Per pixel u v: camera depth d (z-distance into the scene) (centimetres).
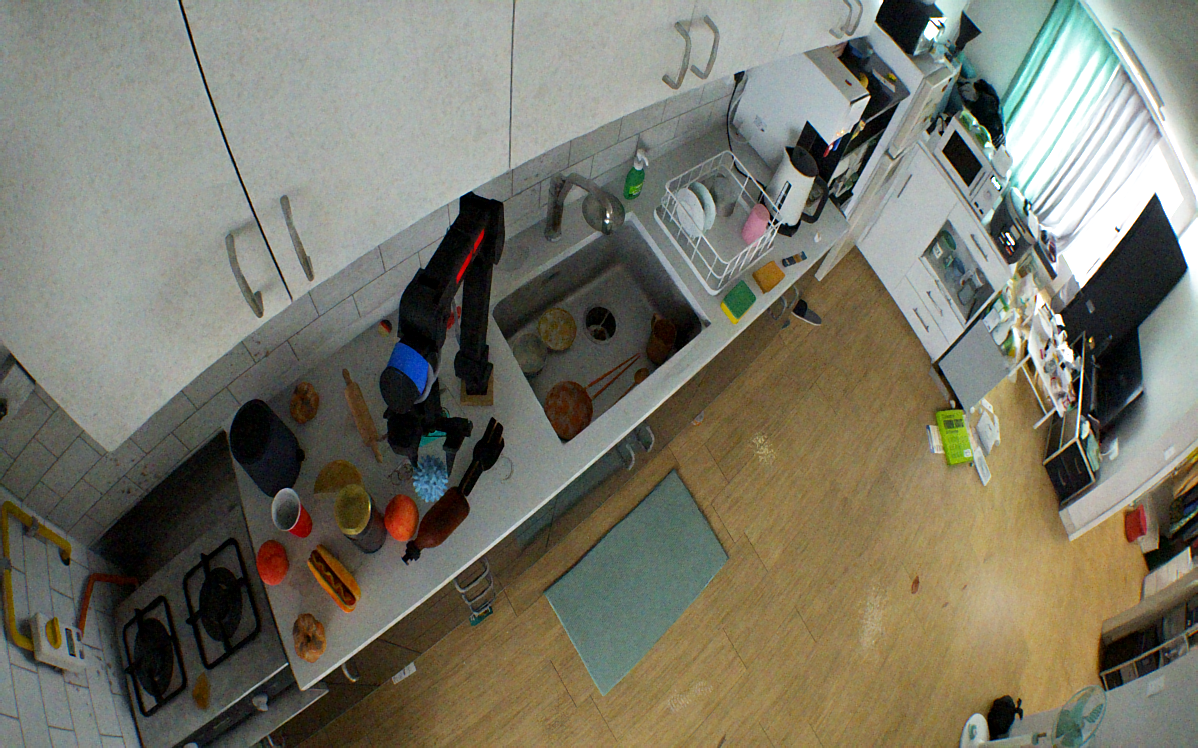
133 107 28.2
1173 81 54.8
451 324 126.2
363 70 47.0
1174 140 123.0
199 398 91.2
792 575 201.4
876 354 261.3
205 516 110.4
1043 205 314.3
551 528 154.0
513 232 140.4
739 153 174.5
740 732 171.4
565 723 166.6
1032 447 258.1
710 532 204.4
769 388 239.2
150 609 83.9
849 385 248.5
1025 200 184.5
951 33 341.1
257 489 100.9
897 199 250.9
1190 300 131.2
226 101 36.7
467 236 79.8
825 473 224.4
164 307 43.5
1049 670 186.7
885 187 229.8
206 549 94.8
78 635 54.8
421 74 52.9
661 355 150.7
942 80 168.2
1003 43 305.0
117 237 33.5
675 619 187.6
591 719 168.4
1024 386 281.8
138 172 32.2
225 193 42.8
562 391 143.6
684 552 199.8
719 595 194.3
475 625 176.7
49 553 59.4
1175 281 158.8
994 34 310.4
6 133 15.6
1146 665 133.7
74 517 70.6
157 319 43.5
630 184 149.2
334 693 115.8
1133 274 207.7
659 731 169.2
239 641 88.6
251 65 36.6
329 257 60.8
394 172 59.9
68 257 28.6
